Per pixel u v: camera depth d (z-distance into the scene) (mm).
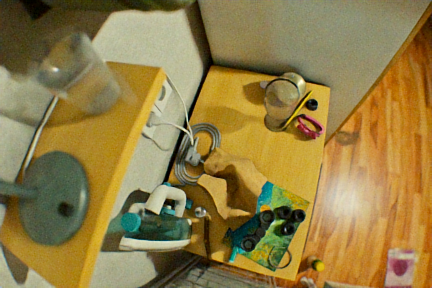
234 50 713
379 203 1254
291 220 571
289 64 697
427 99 1463
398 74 1573
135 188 522
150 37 441
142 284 648
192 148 650
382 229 1192
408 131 1395
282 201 593
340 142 1435
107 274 449
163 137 614
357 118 1481
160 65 510
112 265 466
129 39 380
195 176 649
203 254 566
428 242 1101
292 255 539
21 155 225
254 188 550
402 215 1200
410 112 1444
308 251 1215
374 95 1530
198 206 616
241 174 569
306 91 709
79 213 185
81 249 183
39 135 238
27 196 166
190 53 650
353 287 942
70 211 180
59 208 180
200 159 635
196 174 651
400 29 429
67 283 171
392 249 1132
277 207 589
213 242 575
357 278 1108
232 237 573
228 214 582
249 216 580
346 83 685
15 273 217
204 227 585
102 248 422
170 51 537
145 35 423
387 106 1486
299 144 648
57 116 245
